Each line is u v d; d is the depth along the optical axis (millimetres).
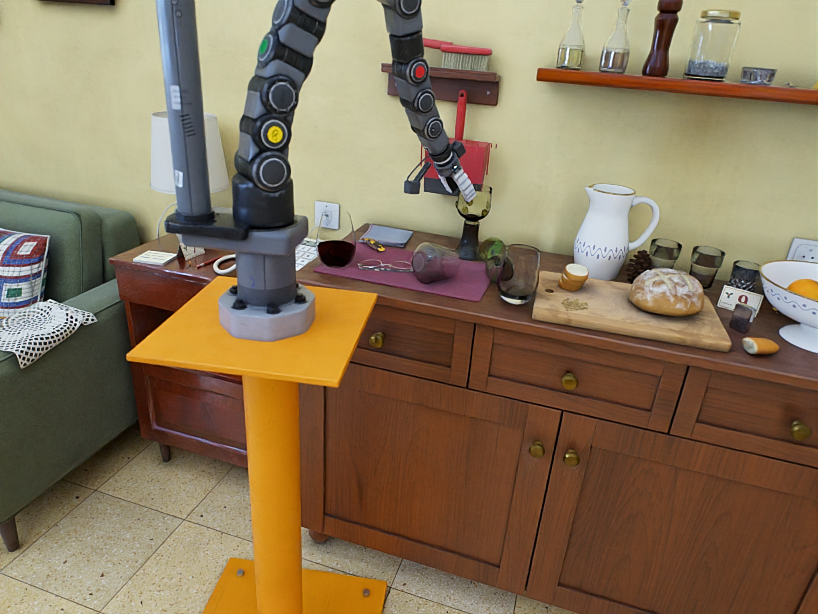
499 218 1619
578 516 1348
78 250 1806
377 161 1666
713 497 1224
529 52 1436
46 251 1731
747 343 1122
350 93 1614
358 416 1438
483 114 1526
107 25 1767
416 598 1566
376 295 1173
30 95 1956
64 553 1623
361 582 1585
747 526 1225
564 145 1493
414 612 1527
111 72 1825
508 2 1408
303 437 1511
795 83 1294
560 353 1198
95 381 1716
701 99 1361
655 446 1212
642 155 1446
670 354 1112
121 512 1770
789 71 1289
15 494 1523
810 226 1391
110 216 1893
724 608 1321
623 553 1349
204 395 1749
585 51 1397
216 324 1015
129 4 1718
